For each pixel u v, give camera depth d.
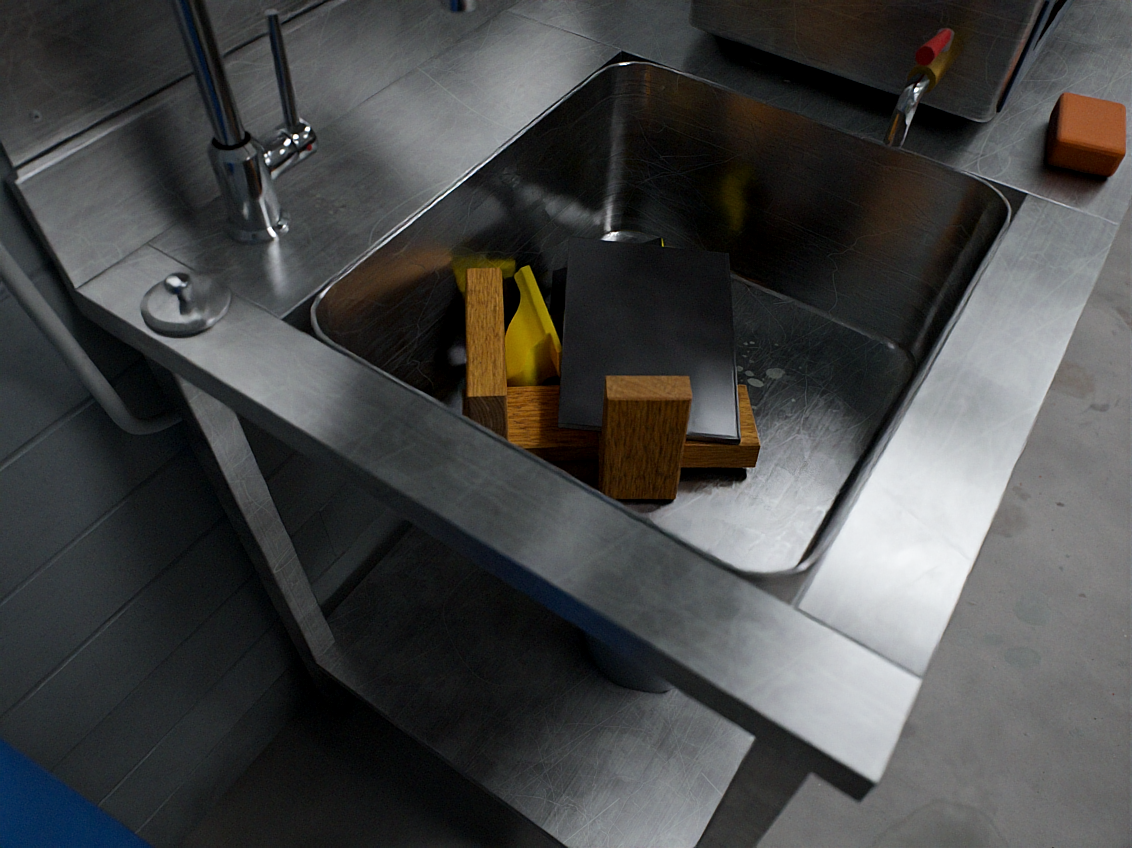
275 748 1.351
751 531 0.802
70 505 0.802
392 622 1.248
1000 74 0.790
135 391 0.806
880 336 0.959
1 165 0.611
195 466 0.922
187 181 0.726
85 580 0.863
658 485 0.803
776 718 0.479
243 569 1.080
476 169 0.793
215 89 0.630
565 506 0.564
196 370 0.643
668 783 1.115
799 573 0.545
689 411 0.739
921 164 0.818
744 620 0.516
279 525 0.981
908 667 0.499
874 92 0.886
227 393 0.637
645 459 0.778
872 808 1.310
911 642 0.509
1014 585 1.551
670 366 0.836
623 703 1.179
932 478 0.583
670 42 0.942
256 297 0.682
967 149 0.825
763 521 0.809
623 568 0.537
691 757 1.136
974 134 0.841
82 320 0.724
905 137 0.768
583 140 0.931
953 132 0.843
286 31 0.744
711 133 0.925
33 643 0.843
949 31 0.751
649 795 1.105
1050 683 1.438
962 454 0.596
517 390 0.857
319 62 0.788
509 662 1.213
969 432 0.609
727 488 0.831
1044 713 1.406
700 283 0.893
